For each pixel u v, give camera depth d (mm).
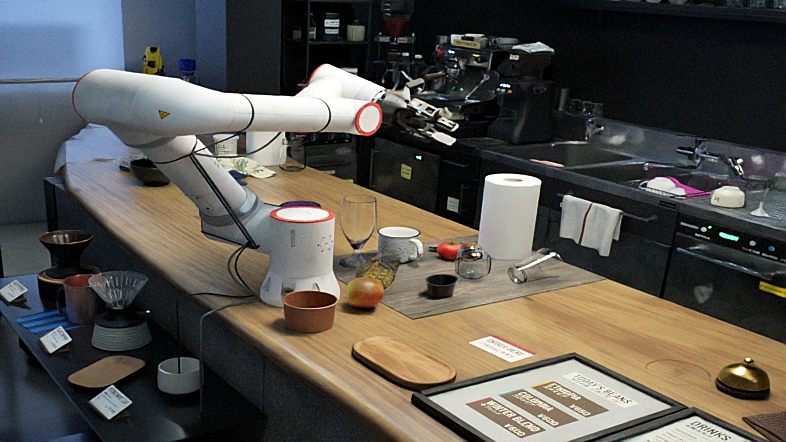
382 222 2284
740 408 1353
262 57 4023
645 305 1773
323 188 2615
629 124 3819
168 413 1714
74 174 2649
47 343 1980
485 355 1503
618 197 3214
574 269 1970
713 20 3456
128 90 1369
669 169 3609
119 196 2422
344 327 1595
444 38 4310
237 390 1820
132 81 1381
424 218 2340
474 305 1725
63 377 1843
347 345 1518
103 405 1709
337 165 4345
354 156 4431
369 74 4986
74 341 2020
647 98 3777
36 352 1954
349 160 4423
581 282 1886
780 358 1546
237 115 1404
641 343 1583
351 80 1770
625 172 3624
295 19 4611
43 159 4784
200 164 1536
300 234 1627
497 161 3699
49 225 2793
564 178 3408
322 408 1530
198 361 1804
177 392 1754
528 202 1967
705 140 3391
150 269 2114
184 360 1819
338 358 1465
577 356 1480
